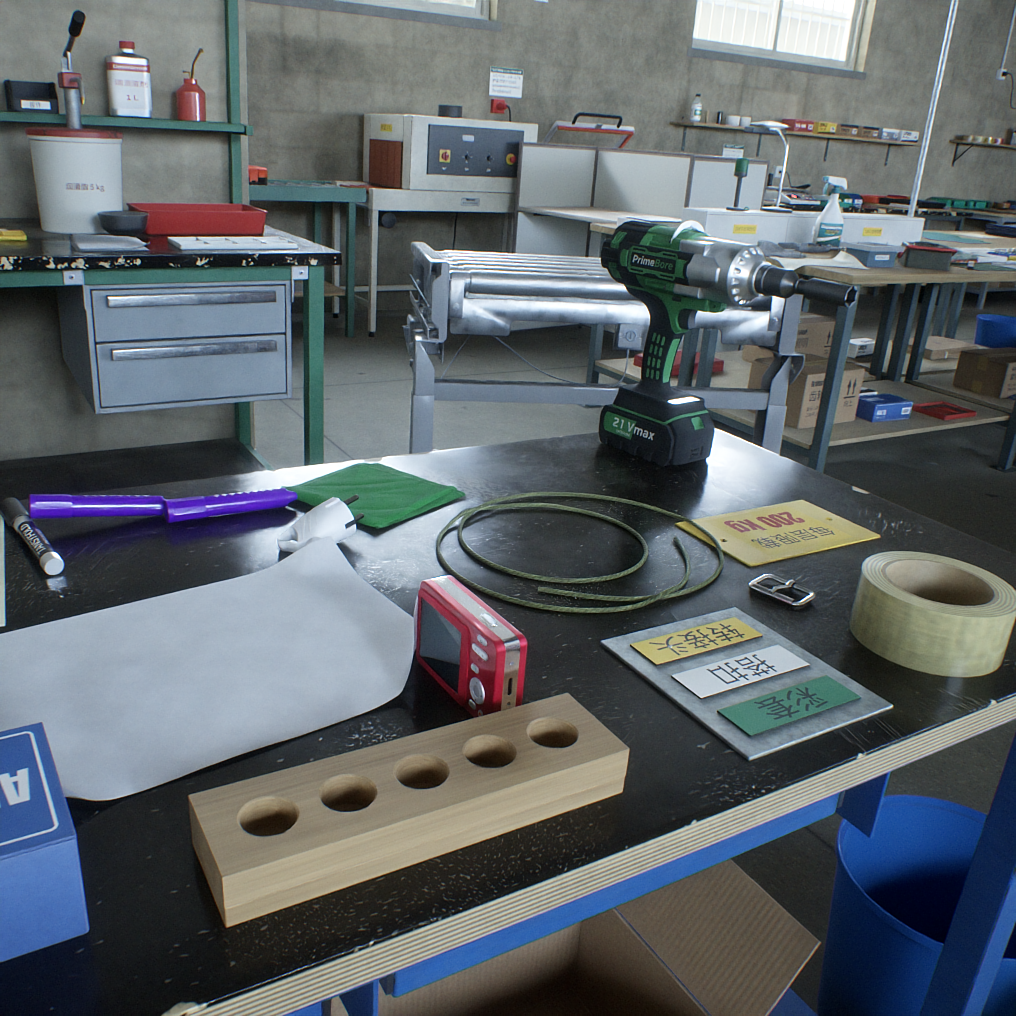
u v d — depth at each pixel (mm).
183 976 389
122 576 722
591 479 995
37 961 390
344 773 474
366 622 679
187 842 462
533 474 998
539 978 1105
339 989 414
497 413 4067
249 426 2974
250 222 2409
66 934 400
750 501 964
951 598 727
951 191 8511
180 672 599
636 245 1021
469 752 510
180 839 464
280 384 2302
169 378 2162
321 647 643
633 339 2468
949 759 1913
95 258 1948
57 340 2658
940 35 7762
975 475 3690
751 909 942
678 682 624
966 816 1303
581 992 1126
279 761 526
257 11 5147
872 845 1328
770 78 7048
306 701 581
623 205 5529
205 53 2585
